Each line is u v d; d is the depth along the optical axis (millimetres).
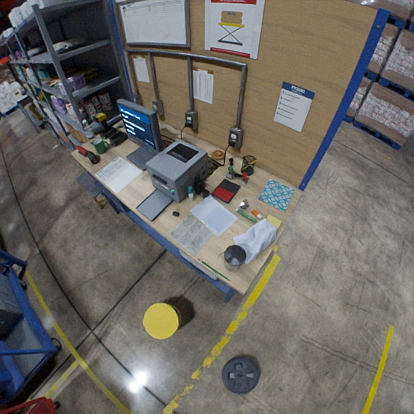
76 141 1937
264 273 1681
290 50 602
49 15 750
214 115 1100
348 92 579
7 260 1351
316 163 897
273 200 1023
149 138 1008
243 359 1194
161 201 991
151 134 964
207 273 1452
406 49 1863
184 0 629
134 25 871
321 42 513
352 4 360
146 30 863
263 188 1071
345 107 626
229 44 720
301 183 1047
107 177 1103
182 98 1149
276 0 482
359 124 3357
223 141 1212
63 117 1595
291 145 925
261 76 760
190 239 882
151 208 963
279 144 968
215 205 998
